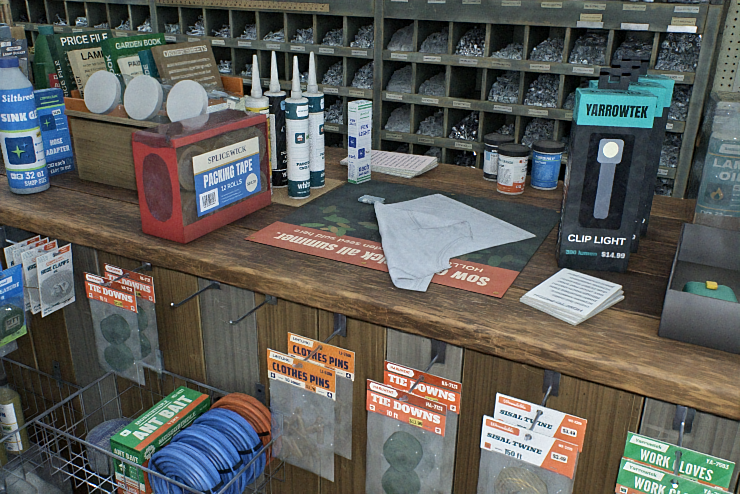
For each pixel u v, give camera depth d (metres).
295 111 1.415
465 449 1.149
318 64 2.835
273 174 1.549
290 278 1.118
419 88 2.683
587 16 2.269
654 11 2.177
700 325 0.925
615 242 1.138
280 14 3.010
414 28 2.571
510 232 1.314
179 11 3.056
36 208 1.413
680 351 0.922
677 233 1.332
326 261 1.183
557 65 2.370
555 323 0.989
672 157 2.340
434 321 1.005
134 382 1.522
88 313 1.513
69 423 1.707
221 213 1.318
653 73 2.238
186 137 1.196
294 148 1.447
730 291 0.969
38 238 1.452
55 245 1.433
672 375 0.869
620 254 1.144
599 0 2.287
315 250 1.224
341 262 1.180
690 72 2.188
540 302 1.026
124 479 1.210
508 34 2.657
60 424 1.729
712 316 0.914
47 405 1.727
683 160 2.285
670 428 0.965
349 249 1.230
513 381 1.060
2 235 1.432
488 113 2.617
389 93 2.704
